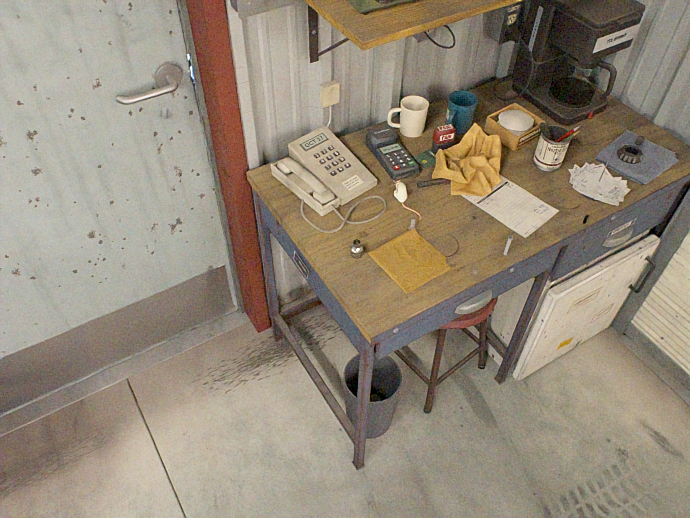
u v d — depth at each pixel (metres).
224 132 1.484
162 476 1.809
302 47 1.479
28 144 1.368
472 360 2.090
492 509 1.758
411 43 1.662
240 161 1.572
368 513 1.746
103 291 1.789
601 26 1.508
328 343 2.128
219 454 1.856
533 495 1.787
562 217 1.494
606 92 1.690
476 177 1.548
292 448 1.872
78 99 1.361
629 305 2.073
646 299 2.030
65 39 1.260
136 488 1.784
